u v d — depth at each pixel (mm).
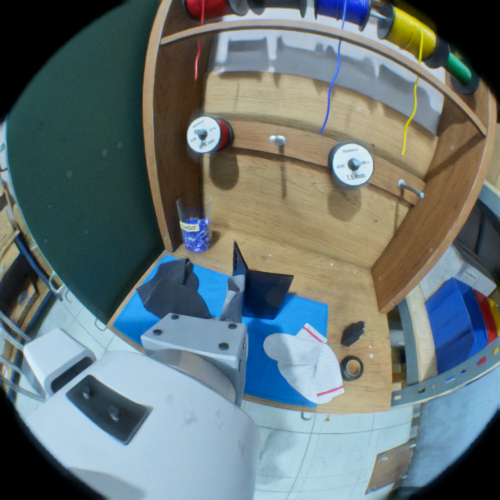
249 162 434
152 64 147
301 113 314
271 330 364
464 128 100
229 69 279
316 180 418
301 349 332
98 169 216
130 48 94
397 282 371
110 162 237
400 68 140
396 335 547
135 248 398
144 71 173
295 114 319
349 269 532
